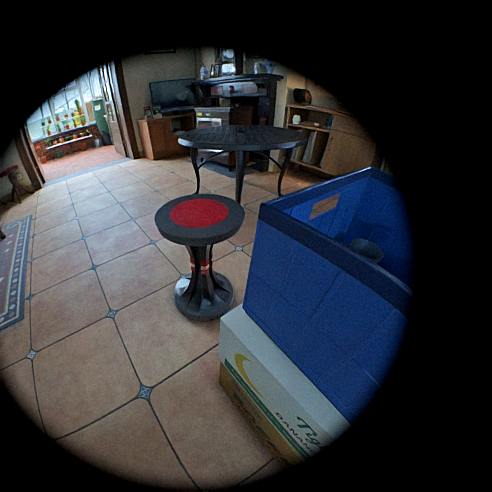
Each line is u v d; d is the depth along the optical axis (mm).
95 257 1377
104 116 4232
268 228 241
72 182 2789
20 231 1801
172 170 2688
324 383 255
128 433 626
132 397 718
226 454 565
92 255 1397
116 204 2010
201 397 706
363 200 390
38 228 1806
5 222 2048
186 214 705
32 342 907
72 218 1875
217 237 606
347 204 371
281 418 347
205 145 1248
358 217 415
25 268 1348
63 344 897
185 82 2709
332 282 190
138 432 629
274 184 2094
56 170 3584
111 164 3302
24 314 1041
